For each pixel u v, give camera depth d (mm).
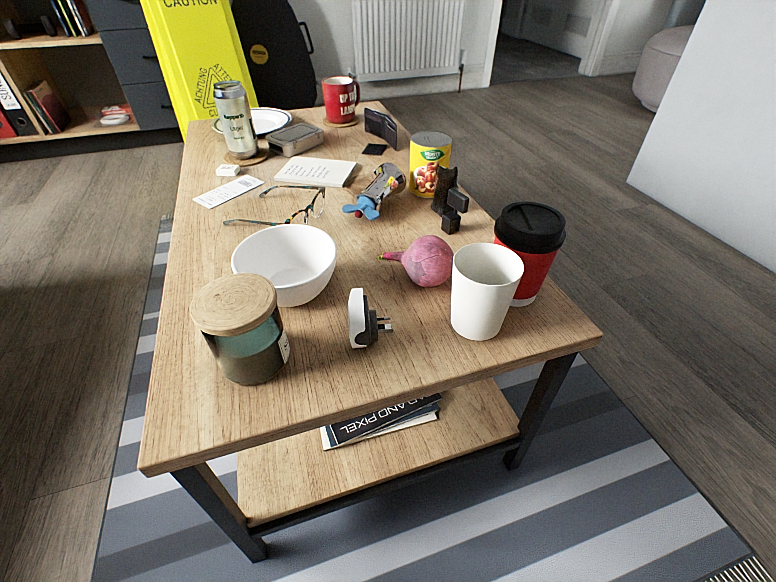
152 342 1034
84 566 673
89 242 1379
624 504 740
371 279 580
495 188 1668
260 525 607
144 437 398
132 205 1566
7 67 1625
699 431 854
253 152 868
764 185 1228
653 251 1337
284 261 580
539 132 2135
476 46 2570
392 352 479
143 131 1951
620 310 1128
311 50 2216
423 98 2577
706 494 758
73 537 705
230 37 1388
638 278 1232
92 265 1283
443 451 675
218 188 783
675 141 1464
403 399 448
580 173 1771
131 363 991
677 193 1499
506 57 3423
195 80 1383
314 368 461
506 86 2776
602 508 734
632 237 1398
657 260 1300
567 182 1707
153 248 1352
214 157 896
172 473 419
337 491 627
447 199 693
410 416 713
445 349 482
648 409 894
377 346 486
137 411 885
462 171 1787
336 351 480
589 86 2774
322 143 953
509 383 939
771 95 1164
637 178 1649
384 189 696
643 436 839
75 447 829
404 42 2329
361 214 669
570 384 936
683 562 671
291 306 522
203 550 685
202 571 663
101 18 1589
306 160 864
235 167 830
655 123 1523
